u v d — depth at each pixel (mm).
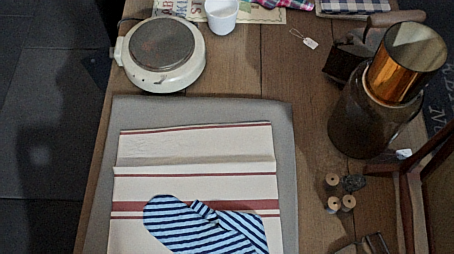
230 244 718
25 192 1577
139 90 901
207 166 781
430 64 627
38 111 1748
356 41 813
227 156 806
